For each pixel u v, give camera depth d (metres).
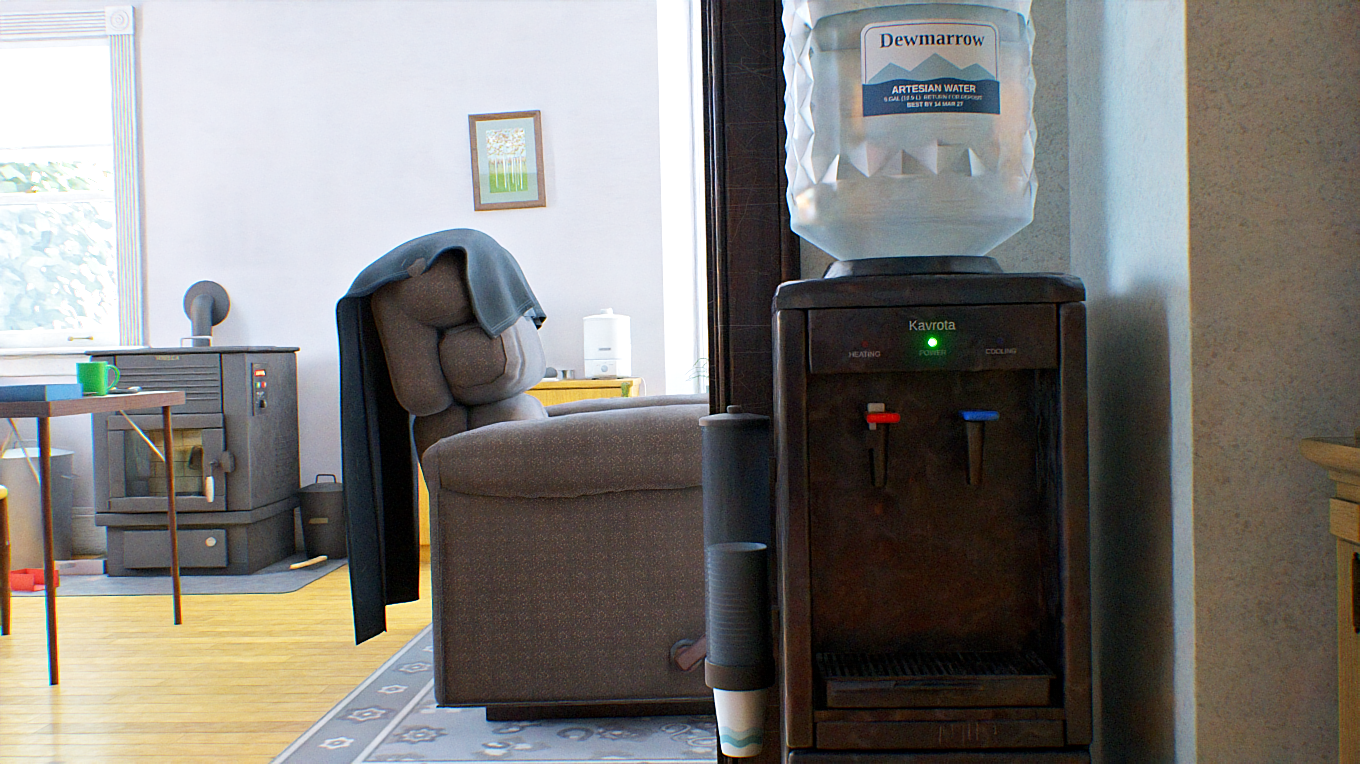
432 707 3.101
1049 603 1.422
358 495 2.928
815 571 1.488
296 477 5.528
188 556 5.053
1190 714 1.327
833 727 1.376
